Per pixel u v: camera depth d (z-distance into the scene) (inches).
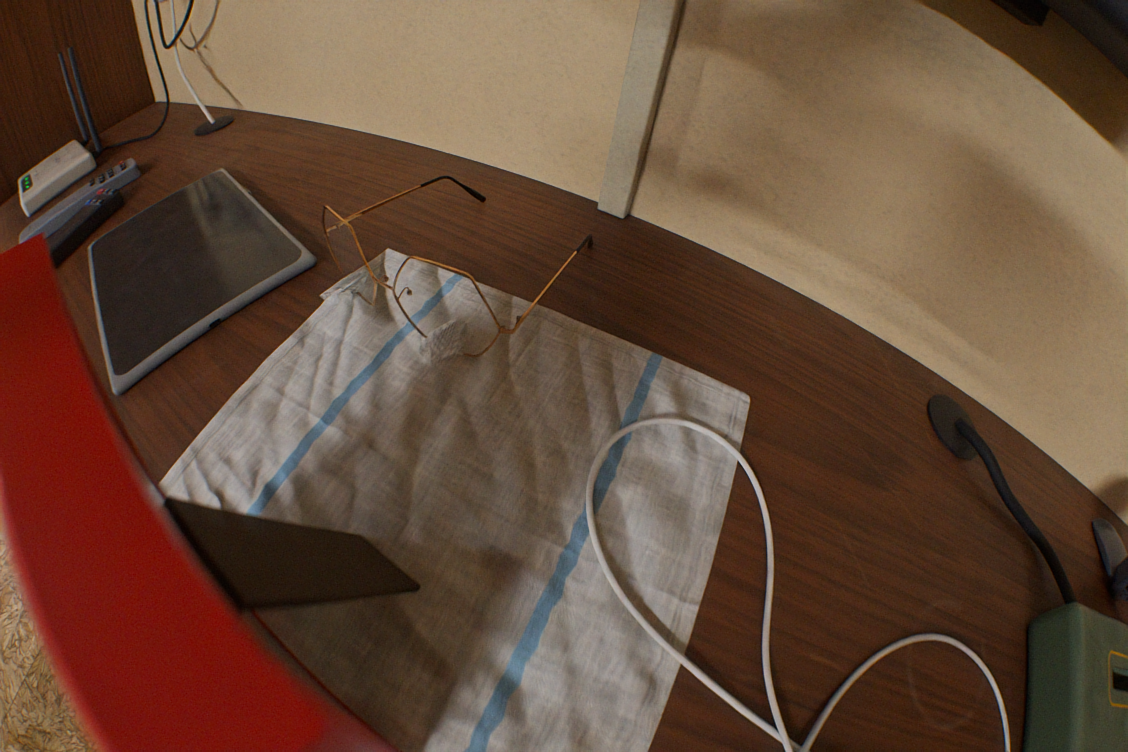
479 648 6.34
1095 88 4.04
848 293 12.26
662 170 12.57
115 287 9.16
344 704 5.13
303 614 6.12
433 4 11.04
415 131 15.42
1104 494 9.92
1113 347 7.36
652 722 5.93
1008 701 5.93
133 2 14.01
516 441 8.60
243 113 17.84
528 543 7.46
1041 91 5.19
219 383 8.37
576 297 11.28
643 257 12.73
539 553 7.38
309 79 15.27
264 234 10.99
